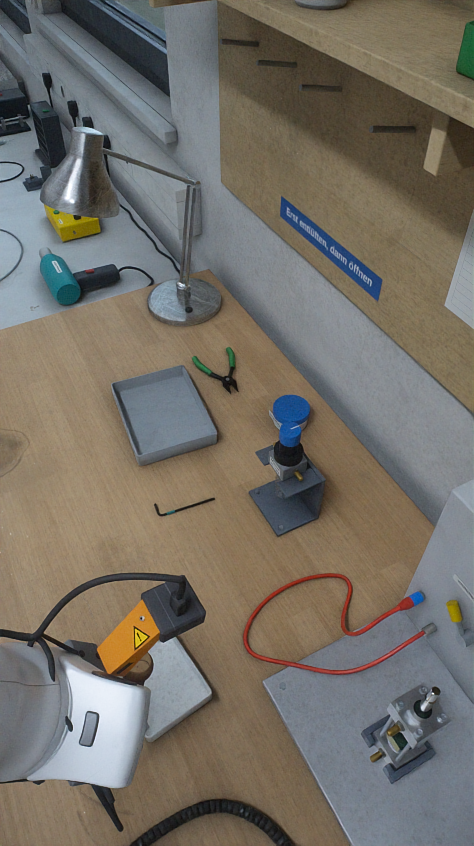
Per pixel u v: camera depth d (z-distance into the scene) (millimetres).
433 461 977
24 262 1694
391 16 590
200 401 1138
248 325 1339
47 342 1300
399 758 704
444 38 539
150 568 932
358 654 828
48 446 1100
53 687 394
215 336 1313
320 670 807
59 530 978
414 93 481
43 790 725
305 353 1252
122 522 989
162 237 1837
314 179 970
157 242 1764
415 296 848
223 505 1012
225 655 839
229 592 904
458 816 696
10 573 925
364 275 939
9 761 366
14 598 897
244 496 1024
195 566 934
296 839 691
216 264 1521
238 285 1442
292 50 901
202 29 1163
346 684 800
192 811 698
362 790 715
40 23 2132
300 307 1202
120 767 388
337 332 1107
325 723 767
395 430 1046
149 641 422
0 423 1139
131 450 1093
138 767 743
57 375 1229
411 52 510
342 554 948
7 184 2020
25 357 1267
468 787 716
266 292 1318
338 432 1123
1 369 1242
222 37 1071
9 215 1876
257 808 713
